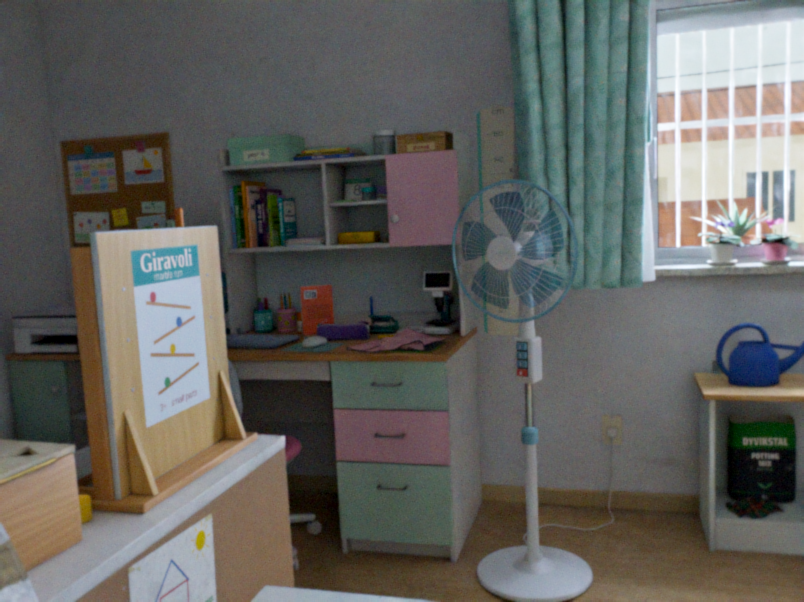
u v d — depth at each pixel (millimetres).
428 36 3003
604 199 2522
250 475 1300
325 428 3341
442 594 2415
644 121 2460
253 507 1309
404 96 3059
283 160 2996
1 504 875
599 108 2472
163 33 3309
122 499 1100
